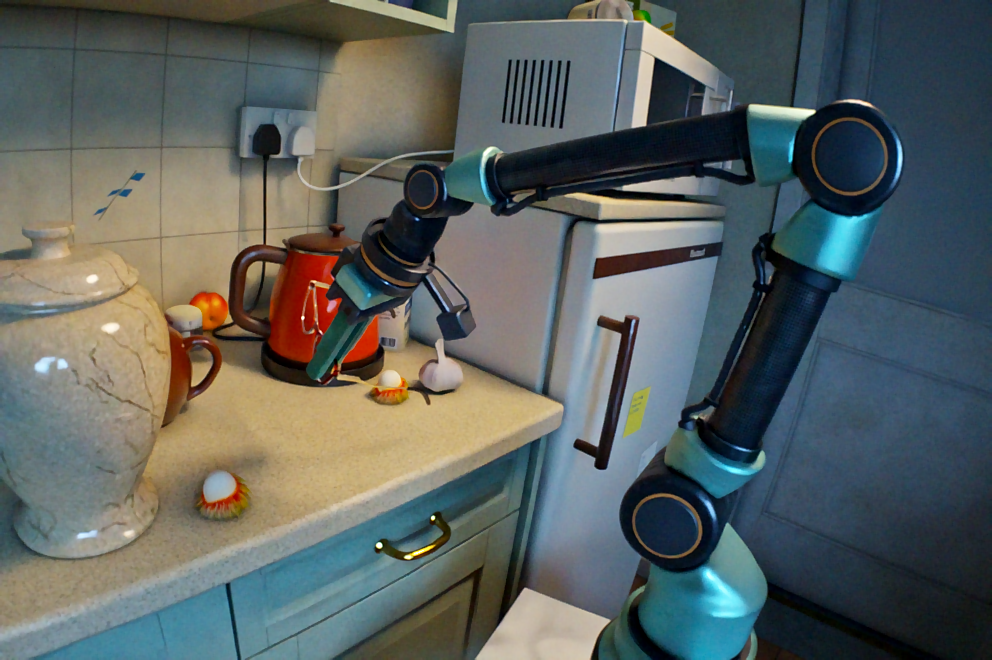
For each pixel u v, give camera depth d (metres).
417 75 1.239
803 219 0.300
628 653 0.394
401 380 0.798
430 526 0.744
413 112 1.263
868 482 1.502
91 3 0.678
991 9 1.073
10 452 0.351
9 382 0.334
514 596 0.964
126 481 0.435
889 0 1.260
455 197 0.444
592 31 0.793
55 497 0.388
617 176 0.383
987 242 1.205
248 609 0.540
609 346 0.887
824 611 1.602
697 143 0.337
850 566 1.543
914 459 1.401
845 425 1.540
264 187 0.990
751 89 1.338
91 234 0.826
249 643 0.552
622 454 1.067
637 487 0.381
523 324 0.884
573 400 0.851
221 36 0.887
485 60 0.929
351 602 0.660
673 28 1.076
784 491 1.693
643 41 0.747
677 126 0.345
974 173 1.201
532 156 0.406
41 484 0.374
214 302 0.933
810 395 1.607
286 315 0.795
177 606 0.474
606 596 1.296
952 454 1.321
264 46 0.952
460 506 0.777
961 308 1.277
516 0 1.393
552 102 0.860
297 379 0.799
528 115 0.892
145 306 0.428
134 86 0.808
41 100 0.707
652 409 1.120
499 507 0.854
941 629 1.336
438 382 0.815
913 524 1.410
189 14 0.797
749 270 1.425
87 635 0.373
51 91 0.714
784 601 1.652
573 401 0.851
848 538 1.555
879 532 1.485
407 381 0.860
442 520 0.726
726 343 1.497
